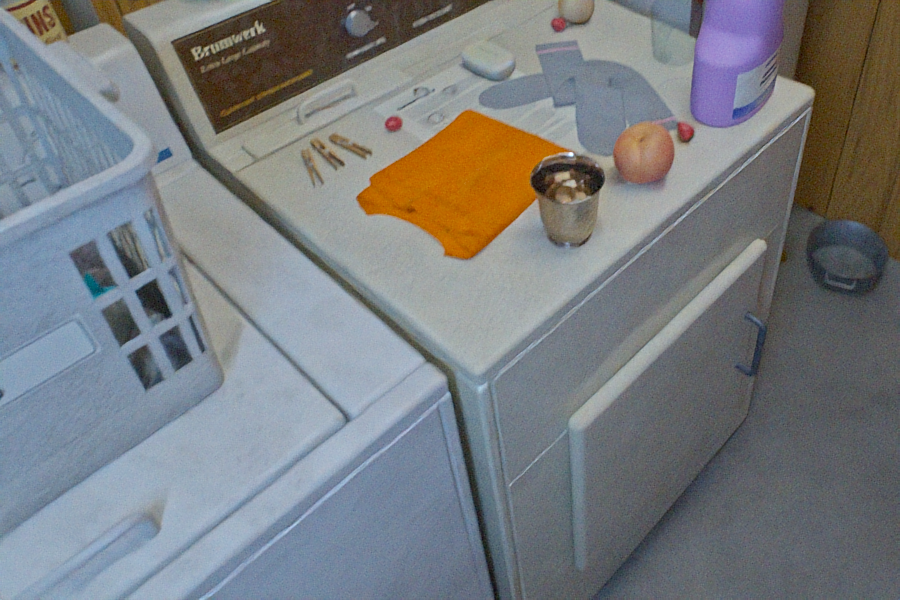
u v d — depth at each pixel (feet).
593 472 3.673
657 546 5.230
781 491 5.523
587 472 3.615
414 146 3.609
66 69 2.275
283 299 2.926
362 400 2.606
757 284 4.319
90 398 2.229
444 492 3.011
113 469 2.403
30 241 1.873
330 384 2.651
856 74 6.554
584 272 3.037
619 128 3.704
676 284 3.684
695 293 3.923
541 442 3.318
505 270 3.042
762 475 5.612
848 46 6.473
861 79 6.546
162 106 3.389
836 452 5.750
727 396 4.851
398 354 2.744
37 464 2.203
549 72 4.047
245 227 3.208
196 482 2.374
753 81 3.610
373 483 2.618
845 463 5.686
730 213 3.809
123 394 2.312
